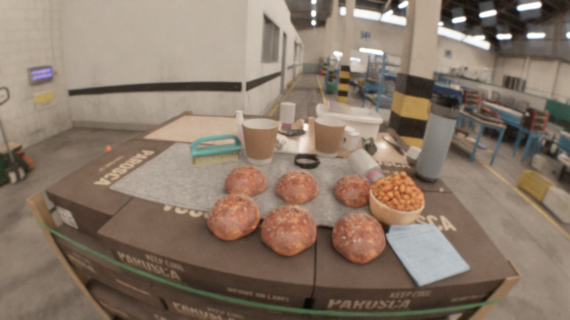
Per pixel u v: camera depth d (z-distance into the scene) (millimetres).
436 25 1568
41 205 412
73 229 472
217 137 615
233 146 651
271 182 548
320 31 20011
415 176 629
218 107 3304
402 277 304
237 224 374
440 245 356
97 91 3420
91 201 420
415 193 390
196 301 370
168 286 378
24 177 1824
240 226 376
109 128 3674
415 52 1711
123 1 2716
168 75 3184
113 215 394
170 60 3082
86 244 439
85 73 3324
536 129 3020
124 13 2804
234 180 490
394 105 2119
